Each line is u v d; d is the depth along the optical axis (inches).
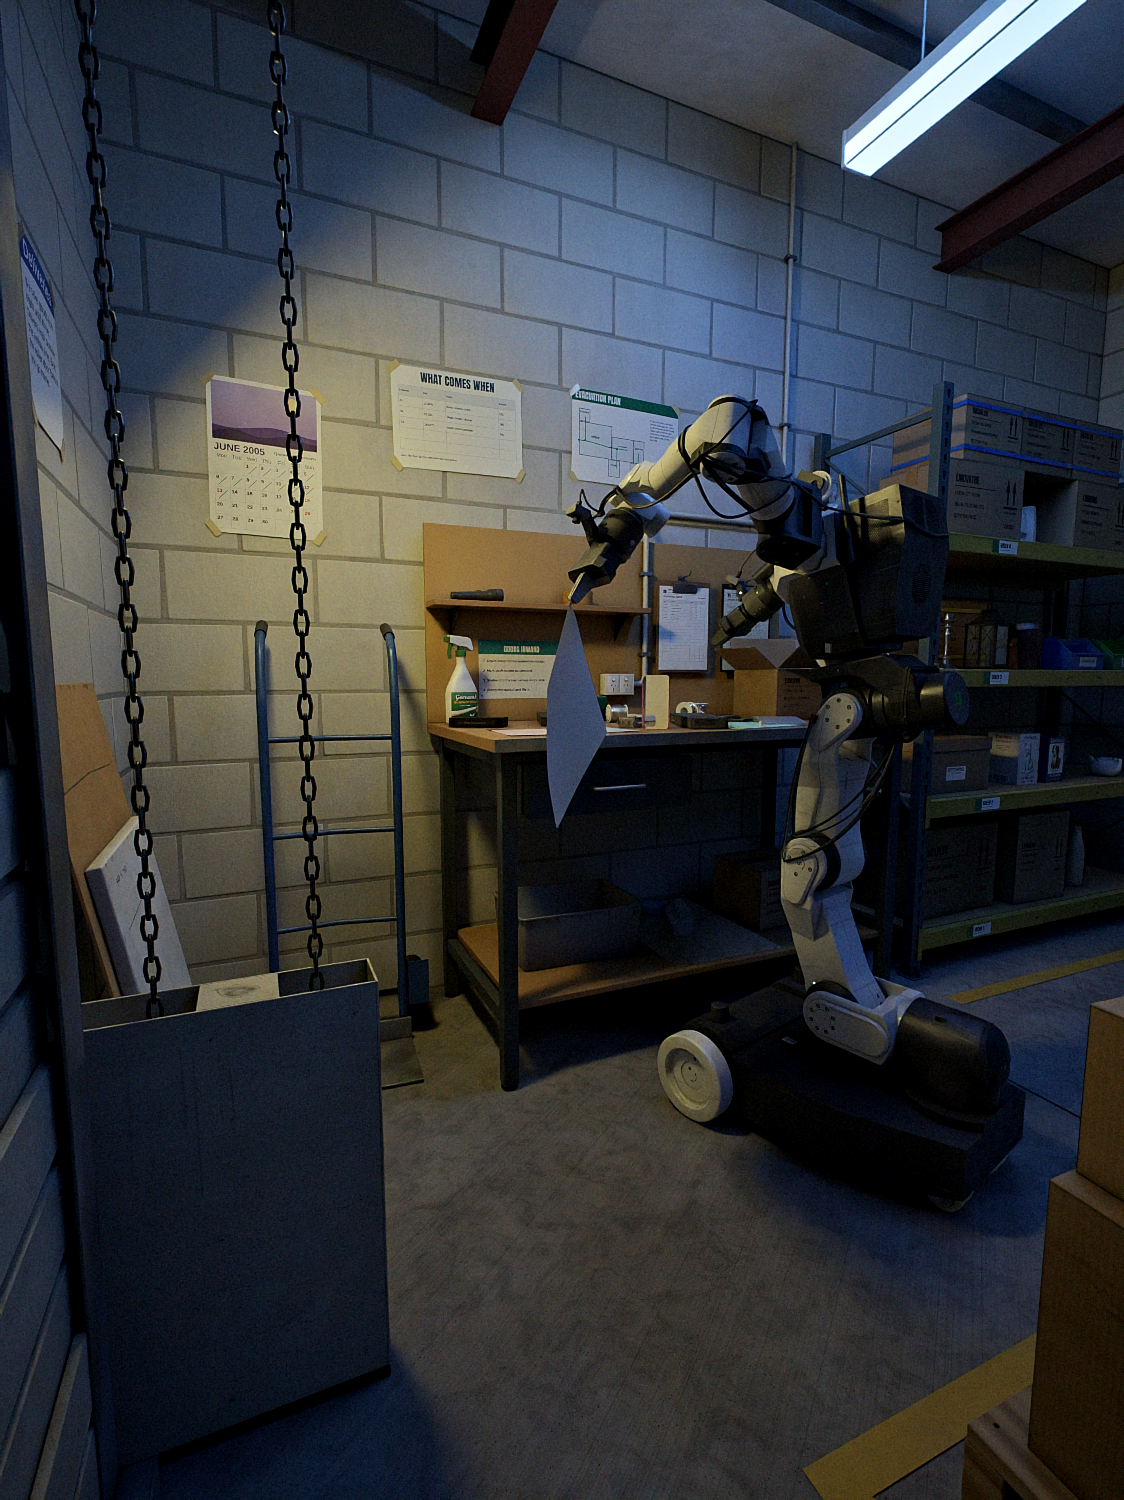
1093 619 137.85
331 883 86.21
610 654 96.57
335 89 77.56
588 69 88.74
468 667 88.67
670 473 50.67
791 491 51.79
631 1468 36.49
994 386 123.46
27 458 27.00
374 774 86.93
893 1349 42.92
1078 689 140.97
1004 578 125.64
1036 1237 51.49
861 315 110.02
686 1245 50.80
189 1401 36.76
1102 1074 29.58
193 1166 35.65
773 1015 69.66
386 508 84.23
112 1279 34.67
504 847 66.76
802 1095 58.12
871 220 108.98
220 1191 36.31
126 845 50.50
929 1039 55.69
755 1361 42.18
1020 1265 49.04
